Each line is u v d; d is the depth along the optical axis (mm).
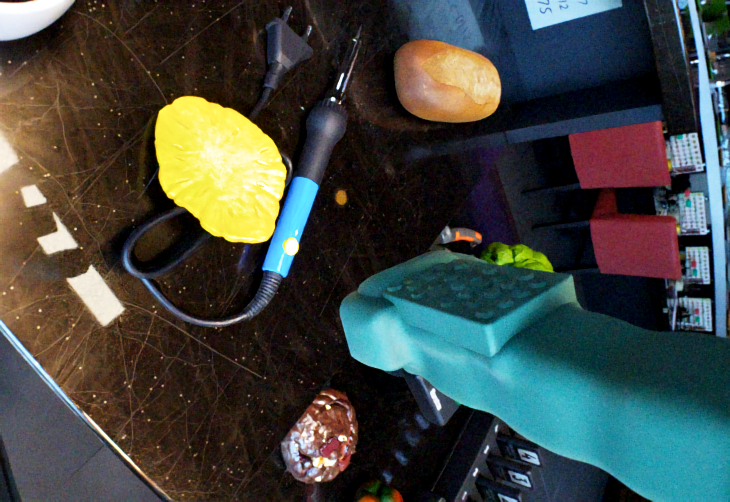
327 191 308
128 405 207
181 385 227
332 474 441
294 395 279
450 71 343
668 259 2297
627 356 53
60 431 925
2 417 845
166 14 230
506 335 64
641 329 58
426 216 392
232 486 244
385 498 468
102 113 206
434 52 335
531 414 61
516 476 613
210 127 228
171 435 221
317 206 300
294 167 288
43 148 187
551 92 548
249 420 255
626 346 55
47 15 146
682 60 353
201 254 239
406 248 369
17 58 179
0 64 174
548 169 3074
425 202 392
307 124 285
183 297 231
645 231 2321
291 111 288
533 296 68
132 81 216
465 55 364
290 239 255
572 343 59
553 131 477
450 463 626
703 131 2352
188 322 232
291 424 276
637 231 2356
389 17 368
